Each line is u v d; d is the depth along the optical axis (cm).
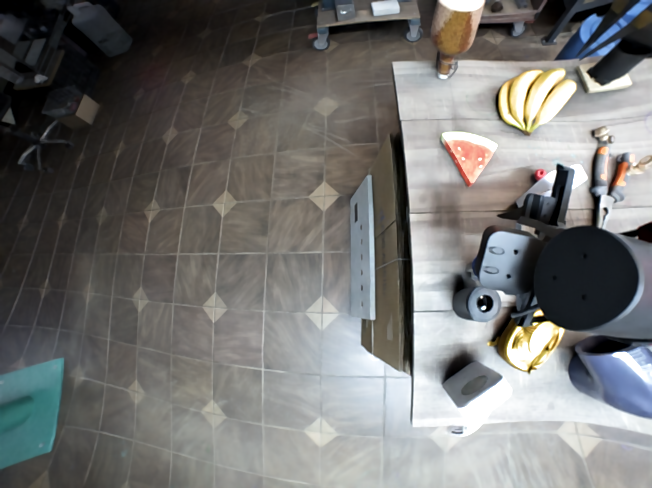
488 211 48.0
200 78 181.8
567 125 48.3
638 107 46.4
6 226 190.6
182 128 170.5
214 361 126.3
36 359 148.6
